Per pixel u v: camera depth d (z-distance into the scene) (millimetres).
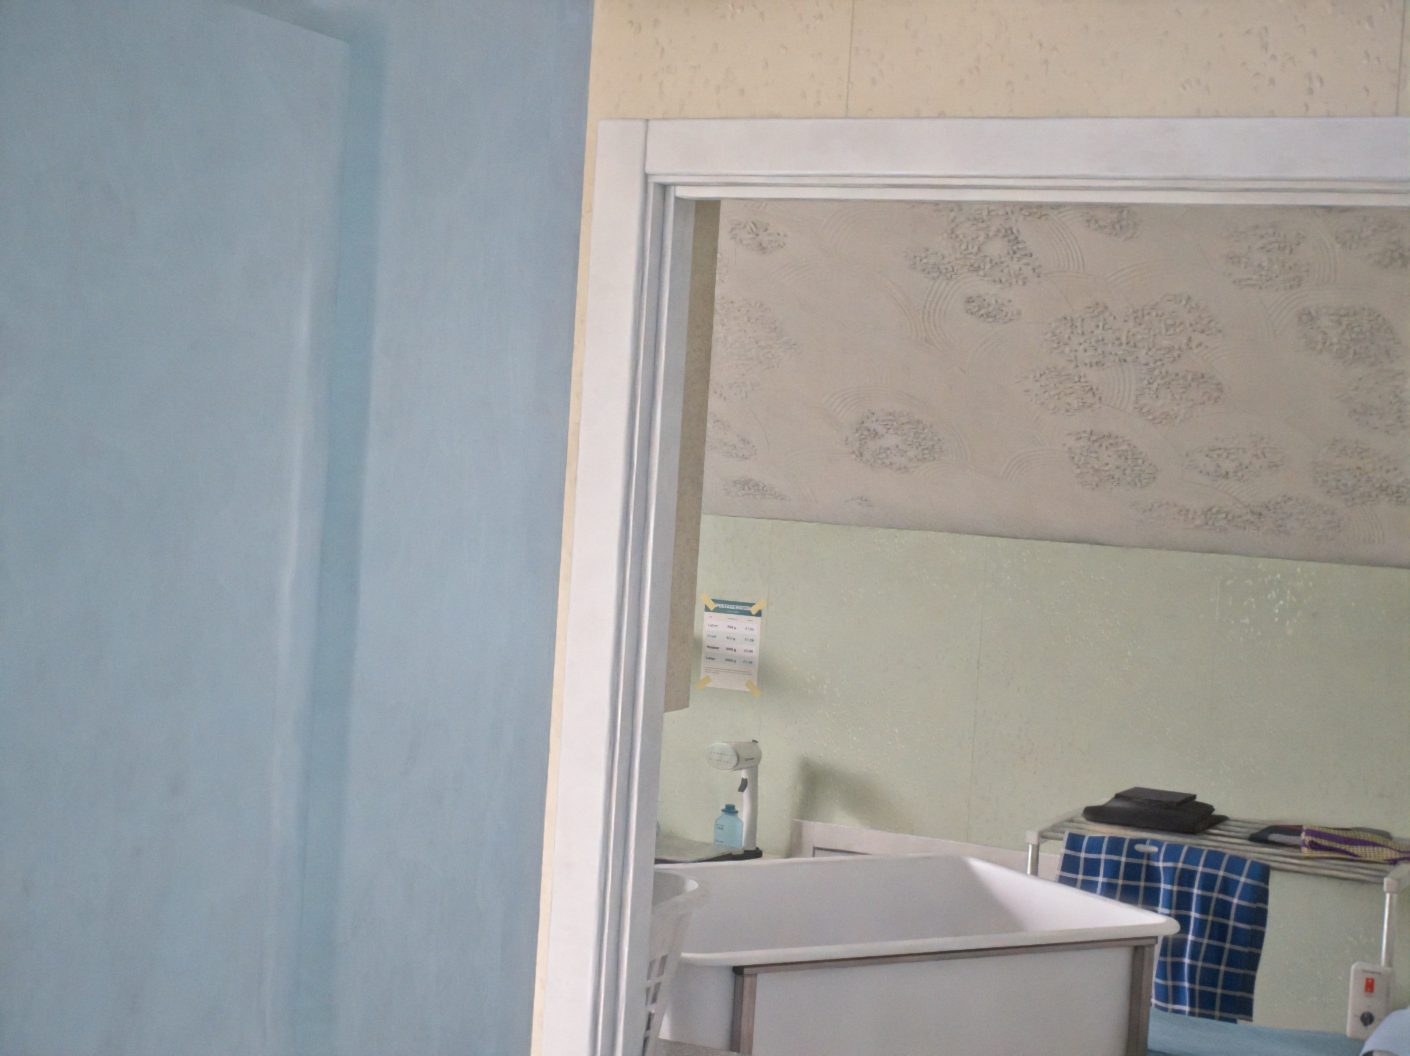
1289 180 2124
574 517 2441
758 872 4207
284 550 727
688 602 2819
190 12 668
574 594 2441
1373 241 4291
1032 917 4230
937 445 5160
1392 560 4945
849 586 5437
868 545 5416
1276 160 2124
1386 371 4530
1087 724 5194
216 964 706
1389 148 2080
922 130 2270
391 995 800
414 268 779
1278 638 5011
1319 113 2121
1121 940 3823
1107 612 5172
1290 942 5005
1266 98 2142
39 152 606
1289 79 2133
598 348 2426
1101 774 5181
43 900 629
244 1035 723
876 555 5407
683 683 2823
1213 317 4576
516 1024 954
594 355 2428
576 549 2439
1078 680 5202
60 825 633
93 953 651
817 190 2362
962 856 4420
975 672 5306
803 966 3509
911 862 4378
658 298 2441
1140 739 5143
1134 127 2180
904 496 5340
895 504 5374
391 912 796
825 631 5464
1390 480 4759
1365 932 4937
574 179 946
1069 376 4845
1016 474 5145
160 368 659
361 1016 782
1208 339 4629
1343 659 4952
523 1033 960
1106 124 2191
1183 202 2201
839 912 4299
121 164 637
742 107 2369
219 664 696
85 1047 650
